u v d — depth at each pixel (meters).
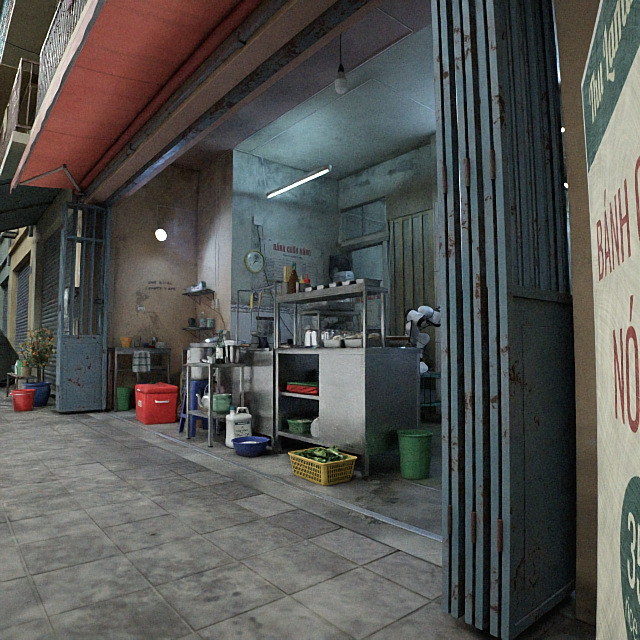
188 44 2.942
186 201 6.405
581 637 1.128
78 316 5.416
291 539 1.797
